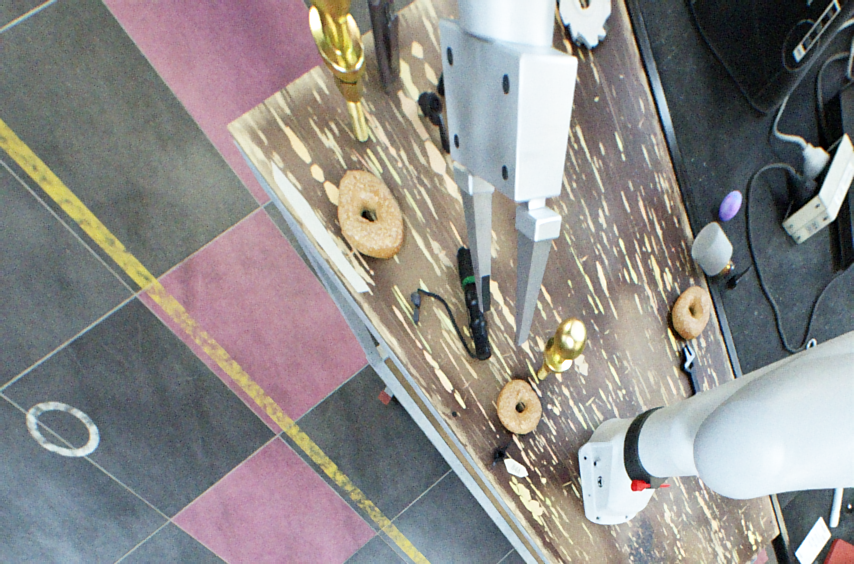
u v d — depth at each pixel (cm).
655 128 46.7
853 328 73.0
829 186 53.6
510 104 16.6
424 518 122.7
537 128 17.5
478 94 17.8
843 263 65.2
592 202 46.3
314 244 37.0
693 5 44.7
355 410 106.0
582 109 42.9
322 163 35.6
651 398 57.9
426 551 126.2
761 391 22.3
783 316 65.0
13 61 68.5
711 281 57.3
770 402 21.3
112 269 80.4
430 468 118.9
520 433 50.0
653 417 41.5
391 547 121.2
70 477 86.9
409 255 40.4
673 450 37.6
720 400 34.0
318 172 35.6
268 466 101.6
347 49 28.5
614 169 46.2
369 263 39.2
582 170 44.8
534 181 19.4
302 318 95.5
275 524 106.2
